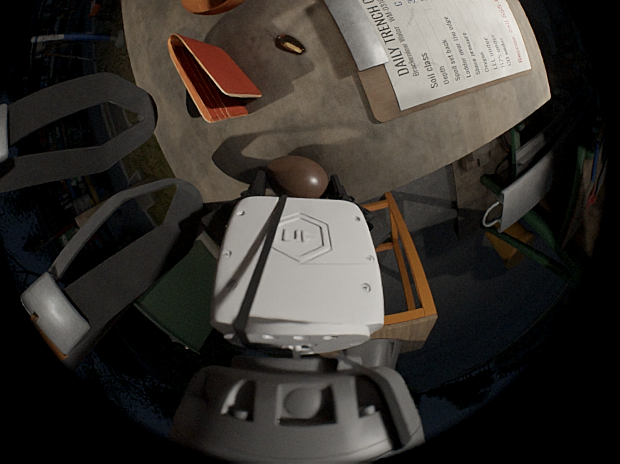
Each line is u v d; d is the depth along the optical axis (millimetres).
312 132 221
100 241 2701
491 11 97
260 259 81
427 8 134
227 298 66
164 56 233
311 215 123
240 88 174
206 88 172
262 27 192
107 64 1183
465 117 166
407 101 179
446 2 122
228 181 273
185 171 292
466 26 125
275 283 75
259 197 139
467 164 740
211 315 60
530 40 79
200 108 154
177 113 259
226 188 279
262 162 249
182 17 205
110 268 85
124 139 160
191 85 155
